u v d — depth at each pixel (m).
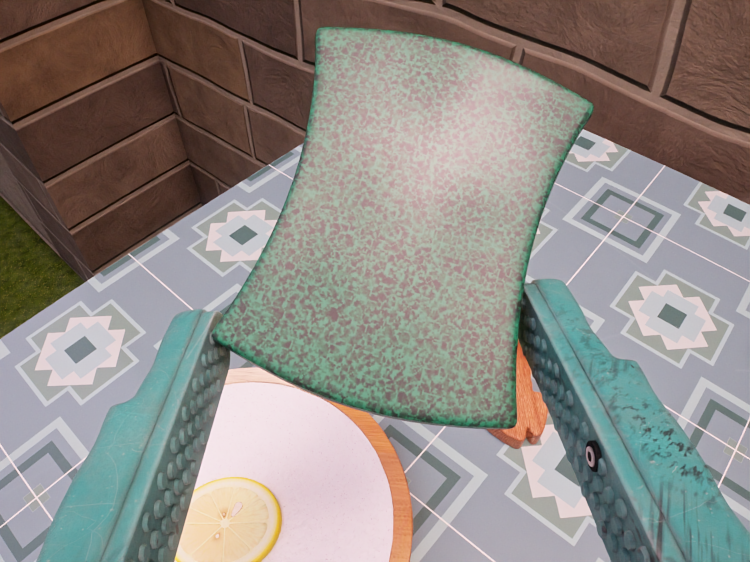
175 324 0.130
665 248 0.472
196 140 1.373
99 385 0.388
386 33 0.134
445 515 0.329
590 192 0.520
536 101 0.132
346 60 0.133
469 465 0.349
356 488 0.323
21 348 0.408
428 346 0.123
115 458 0.093
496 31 0.650
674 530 0.073
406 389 0.121
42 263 1.656
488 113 0.131
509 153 0.130
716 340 0.409
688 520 0.074
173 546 0.093
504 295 0.125
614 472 0.085
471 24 0.668
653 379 0.388
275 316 0.124
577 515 0.327
